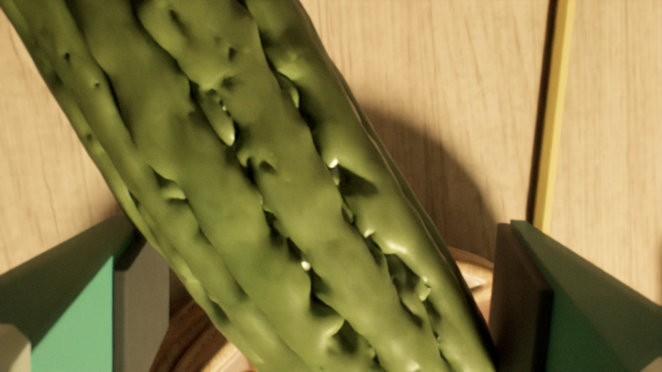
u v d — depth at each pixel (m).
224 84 0.116
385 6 0.337
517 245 0.139
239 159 0.119
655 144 0.394
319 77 0.122
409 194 0.136
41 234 0.305
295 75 0.121
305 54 0.122
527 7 0.359
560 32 0.360
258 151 0.117
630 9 0.377
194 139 0.116
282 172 0.117
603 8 0.372
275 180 0.117
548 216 0.372
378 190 0.125
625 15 0.377
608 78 0.379
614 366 0.094
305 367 0.128
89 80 0.118
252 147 0.117
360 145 0.124
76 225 0.309
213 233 0.120
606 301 0.112
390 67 0.342
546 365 0.122
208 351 0.296
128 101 0.116
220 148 0.117
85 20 0.114
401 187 0.135
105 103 0.119
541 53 0.365
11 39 0.291
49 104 0.299
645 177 0.396
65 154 0.304
